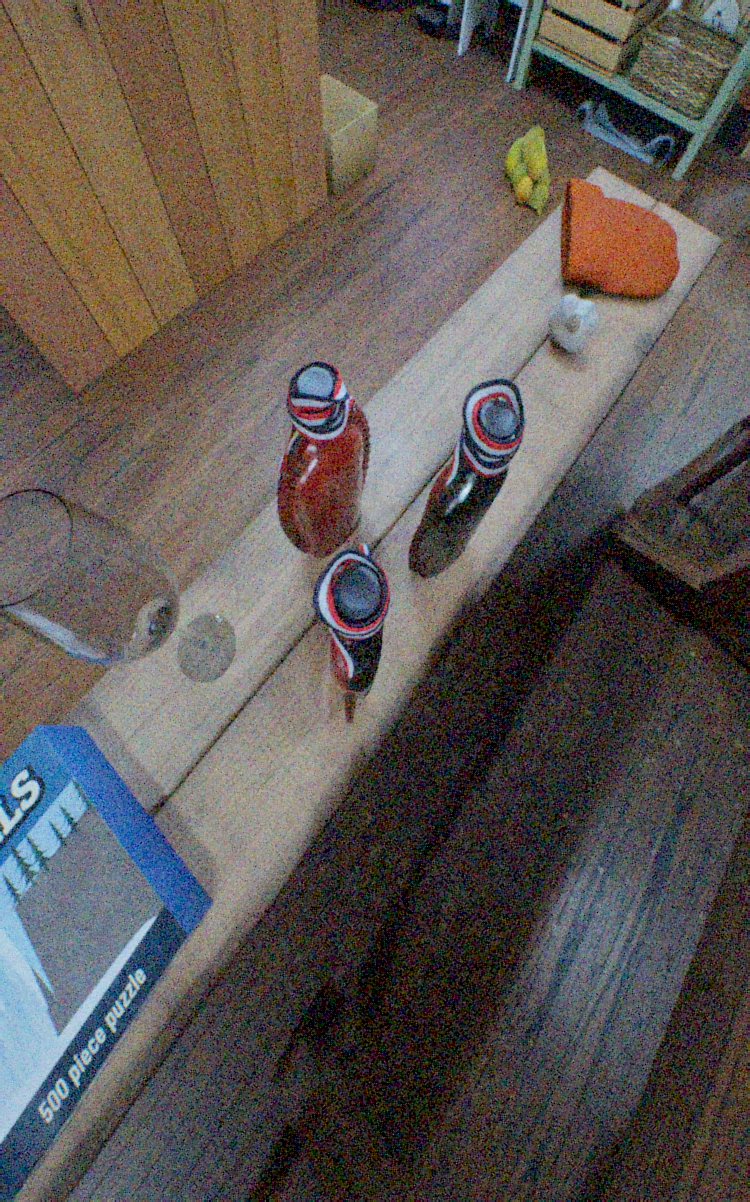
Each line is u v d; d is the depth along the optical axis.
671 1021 0.437
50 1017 0.246
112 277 0.956
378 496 0.442
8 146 0.702
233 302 1.171
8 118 0.683
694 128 1.333
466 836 0.728
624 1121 0.601
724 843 0.731
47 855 0.275
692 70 1.263
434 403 0.488
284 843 0.329
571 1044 0.631
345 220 1.312
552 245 0.595
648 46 1.359
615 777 0.766
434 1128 0.595
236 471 0.977
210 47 0.849
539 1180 0.578
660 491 0.987
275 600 0.399
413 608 0.399
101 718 0.358
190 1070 0.611
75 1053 0.241
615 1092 0.612
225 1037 0.625
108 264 0.933
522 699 0.812
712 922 0.465
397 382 0.497
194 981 0.297
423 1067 0.619
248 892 0.317
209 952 0.303
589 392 0.499
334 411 0.255
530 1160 0.585
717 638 0.846
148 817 0.329
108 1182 0.567
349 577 0.205
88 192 0.828
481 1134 0.594
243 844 0.328
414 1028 0.635
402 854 0.716
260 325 1.143
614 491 0.984
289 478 0.292
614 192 0.645
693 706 0.814
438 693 0.812
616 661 0.842
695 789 0.762
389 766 0.764
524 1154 0.587
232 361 1.095
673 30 1.373
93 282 0.930
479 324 0.535
